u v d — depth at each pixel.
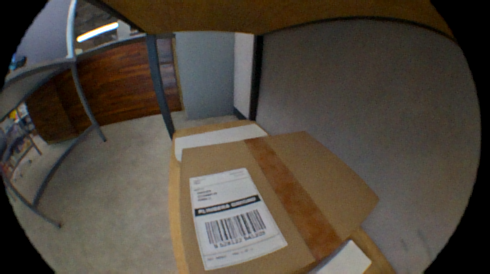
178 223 0.255
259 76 0.634
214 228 0.121
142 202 0.412
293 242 0.102
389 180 0.168
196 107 1.101
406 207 0.104
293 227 0.120
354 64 0.211
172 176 0.399
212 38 0.775
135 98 0.849
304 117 0.437
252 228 0.123
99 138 0.807
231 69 0.994
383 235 0.132
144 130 0.958
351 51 0.201
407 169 0.126
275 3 0.169
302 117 0.447
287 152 0.255
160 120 1.136
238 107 1.119
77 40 1.632
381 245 0.119
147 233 0.297
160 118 1.179
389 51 0.115
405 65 0.096
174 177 0.396
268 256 0.090
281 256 0.088
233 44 0.857
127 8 0.107
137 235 0.277
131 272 0.133
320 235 0.103
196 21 0.287
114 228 0.265
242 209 0.147
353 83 0.233
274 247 0.099
